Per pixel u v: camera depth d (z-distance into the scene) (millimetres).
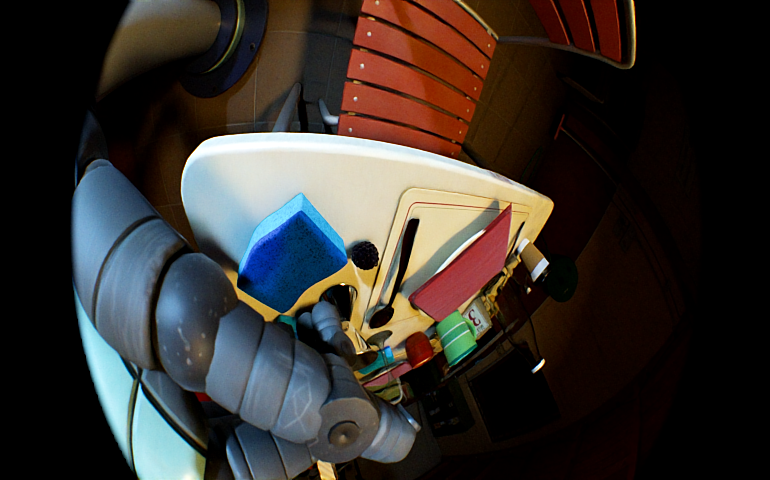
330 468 192
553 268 1447
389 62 342
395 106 411
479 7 589
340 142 138
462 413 2524
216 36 261
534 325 1748
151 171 366
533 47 773
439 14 294
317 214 151
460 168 196
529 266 393
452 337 427
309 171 134
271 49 479
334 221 172
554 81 995
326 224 161
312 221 136
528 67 873
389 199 181
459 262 251
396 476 2608
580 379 1009
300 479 2025
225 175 103
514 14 615
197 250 761
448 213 222
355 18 534
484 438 2155
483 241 246
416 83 391
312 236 137
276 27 435
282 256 136
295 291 165
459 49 359
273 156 115
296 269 150
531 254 392
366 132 425
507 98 1000
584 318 1130
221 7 211
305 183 139
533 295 1801
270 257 131
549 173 1570
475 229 270
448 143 528
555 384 1311
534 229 430
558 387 1260
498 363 2385
